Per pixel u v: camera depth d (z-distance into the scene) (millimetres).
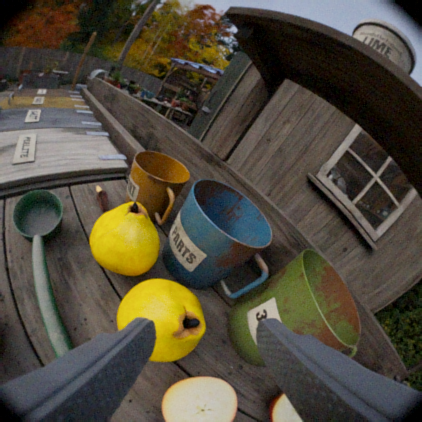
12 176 136
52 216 166
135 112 442
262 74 204
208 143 1197
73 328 106
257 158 1023
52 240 154
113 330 132
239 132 283
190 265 197
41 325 82
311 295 120
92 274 164
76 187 238
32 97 312
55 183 211
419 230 463
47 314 82
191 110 6281
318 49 90
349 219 768
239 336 178
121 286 177
